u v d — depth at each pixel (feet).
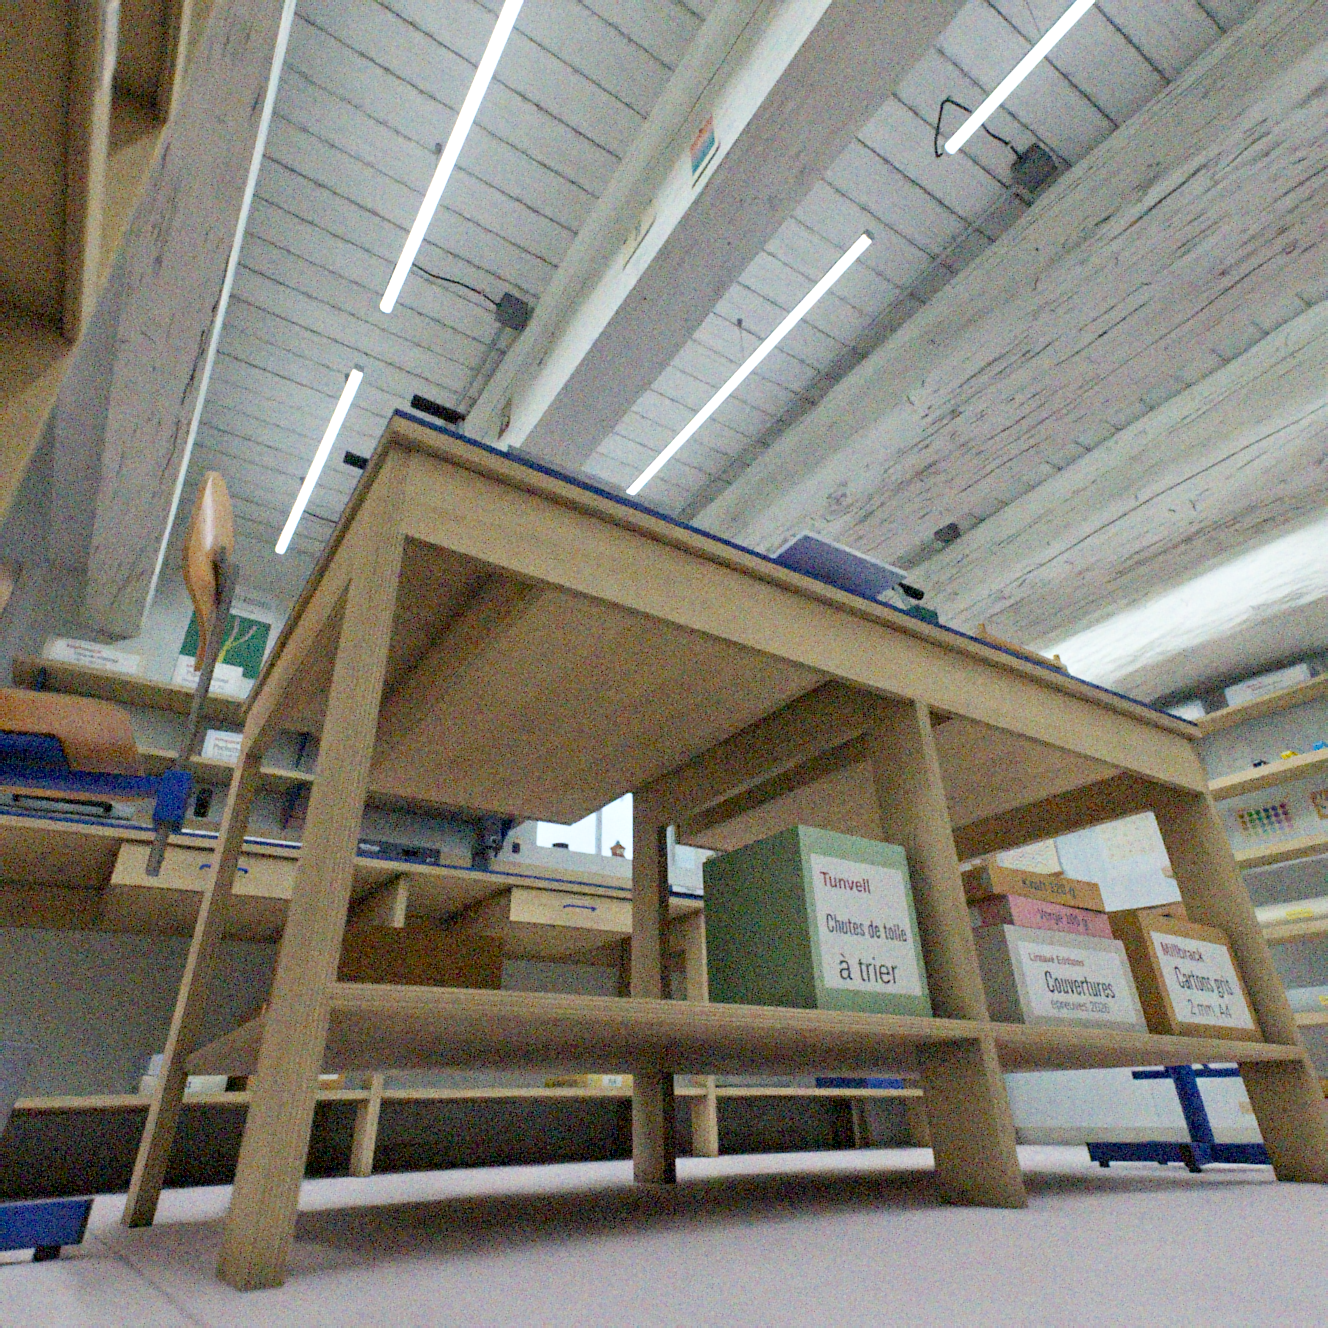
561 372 7.784
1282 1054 5.352
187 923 9.458
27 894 9.284
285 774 10.658
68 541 10.465
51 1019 9.085
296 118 7.432
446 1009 2.710
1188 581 12.441
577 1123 11.597
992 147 7.784
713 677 4.594
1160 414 10.314
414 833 12.000
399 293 8.937
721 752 6.272
